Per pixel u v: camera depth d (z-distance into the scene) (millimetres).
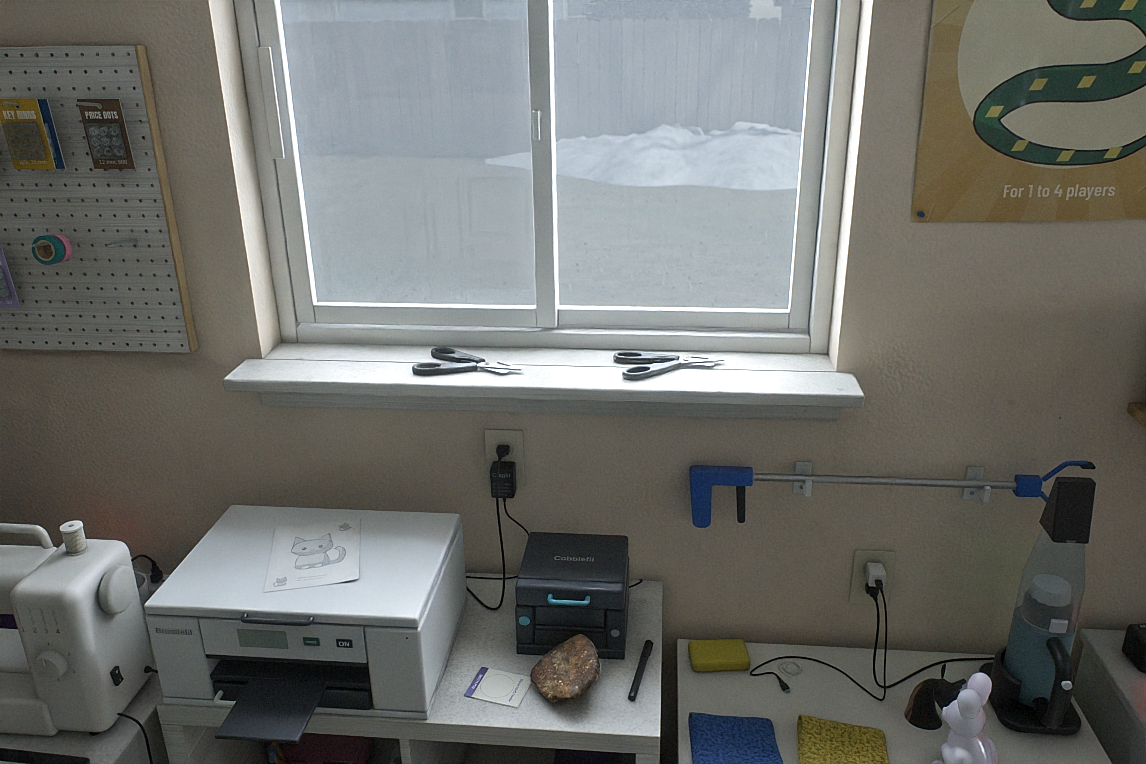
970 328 1500
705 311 1651
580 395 1503
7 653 1500
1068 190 1402
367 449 1695
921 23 1338
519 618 1504
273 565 1456
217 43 1455
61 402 1721
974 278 1469
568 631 1504
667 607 1760
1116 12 1307
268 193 1618
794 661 1683
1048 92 1354
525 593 1485
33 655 1364
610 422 1626
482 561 1762
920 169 1413
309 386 1545
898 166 1416
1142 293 1452
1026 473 1586
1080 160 1385
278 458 1721
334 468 1717
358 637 1349
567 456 1660
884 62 1363
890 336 1518
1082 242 1432
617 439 1637
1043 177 1399
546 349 1668
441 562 1467
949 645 1731
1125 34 1317
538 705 1421
